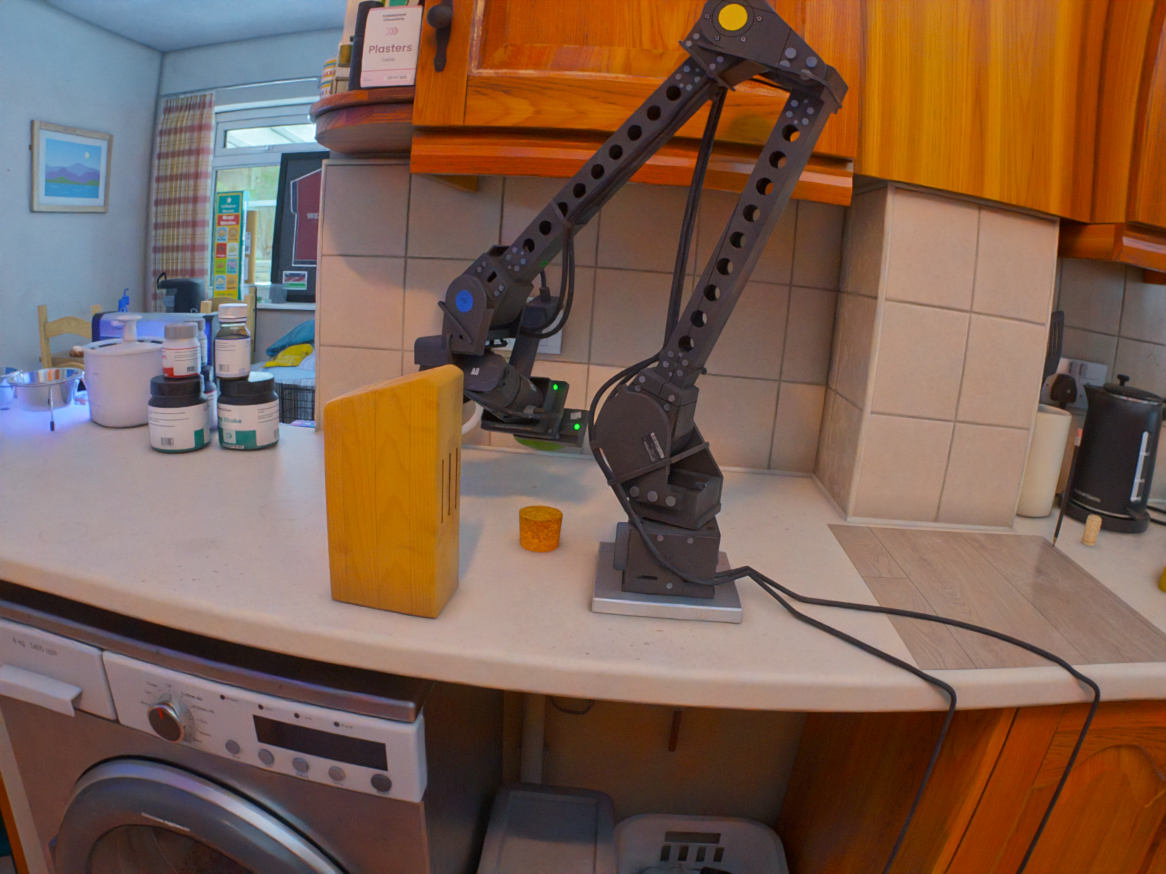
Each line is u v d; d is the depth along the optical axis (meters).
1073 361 1.076
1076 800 0.624
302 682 0.618
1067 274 1.051
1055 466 0.989
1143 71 0.691
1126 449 0.940
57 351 3.013
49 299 2.897
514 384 0.806
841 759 1.040
